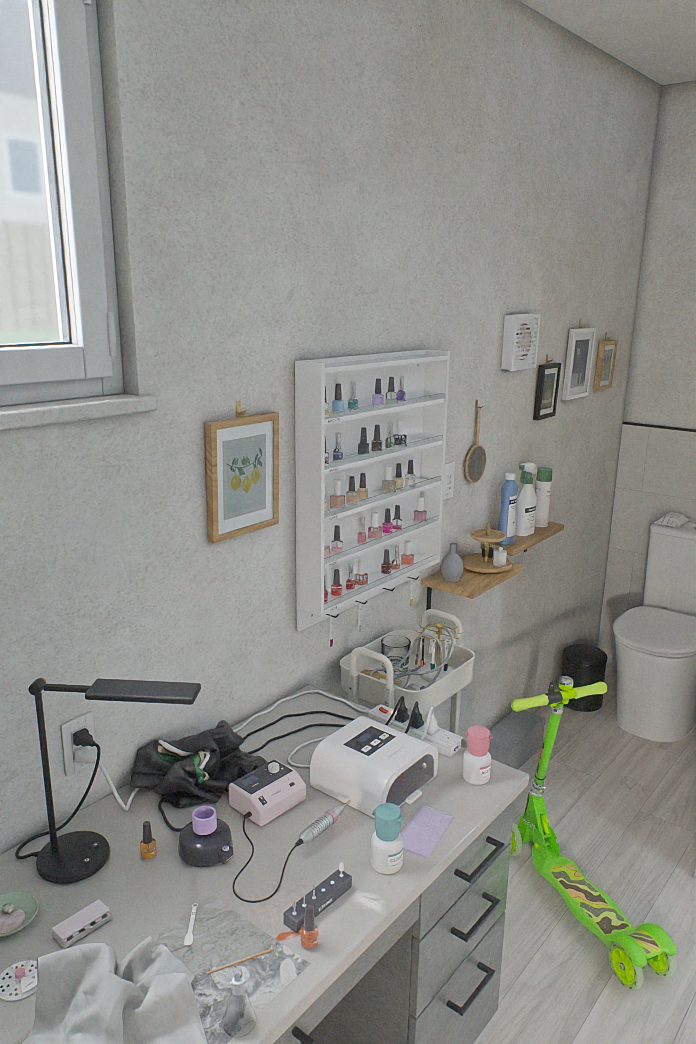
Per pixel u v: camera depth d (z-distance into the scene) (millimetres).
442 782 1750
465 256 2389
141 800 1677
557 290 2911
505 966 2203
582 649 3546
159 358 1589
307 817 1629
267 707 2052
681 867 2591
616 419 3623
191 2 1496
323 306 1938
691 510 3582
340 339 2011
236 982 1143
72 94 1374
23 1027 1166
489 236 2474
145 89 1455
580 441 3345
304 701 2084
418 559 2422
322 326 1949
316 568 1995
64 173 1402
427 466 2380
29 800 1547
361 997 1693
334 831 1588
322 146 1834
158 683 1402
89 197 1433
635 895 2468
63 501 1480
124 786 1723
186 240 1587
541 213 2707
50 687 1392
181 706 1818
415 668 2318
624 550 3818
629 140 3153
